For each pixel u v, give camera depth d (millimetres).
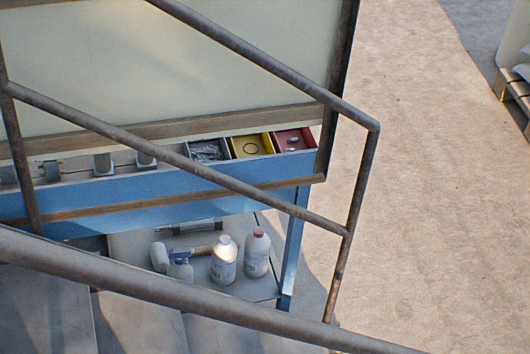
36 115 1685
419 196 3227
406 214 3148
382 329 2740
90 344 1749
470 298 2864
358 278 2897
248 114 1836
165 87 1726
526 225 3151
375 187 3246
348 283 2877
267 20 1657
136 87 1703
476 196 3251
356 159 3359
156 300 851
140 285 830
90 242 2669
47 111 1568
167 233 2733
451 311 2815
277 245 2984
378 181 3272
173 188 1967
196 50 1669
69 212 1933
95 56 1607
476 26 4197
